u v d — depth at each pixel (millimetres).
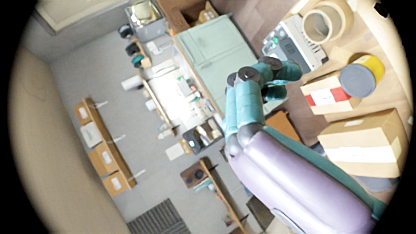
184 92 2056
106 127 2192
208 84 1941
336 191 64
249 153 82
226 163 2372
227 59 2043
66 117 2044
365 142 436
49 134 1542
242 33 2221
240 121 91
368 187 1053
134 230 1998
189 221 2154
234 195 2311
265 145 78
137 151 2207
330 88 515
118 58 2381
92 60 2312
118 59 2378
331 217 64
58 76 2190
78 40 2182
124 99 2296
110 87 2292
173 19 2187
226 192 2301
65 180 1428
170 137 2309
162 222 2065
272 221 2328
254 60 2097
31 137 1261
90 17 1992
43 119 1556
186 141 2128
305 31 455
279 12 1591
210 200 2247
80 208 1407
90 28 2134
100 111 2214
